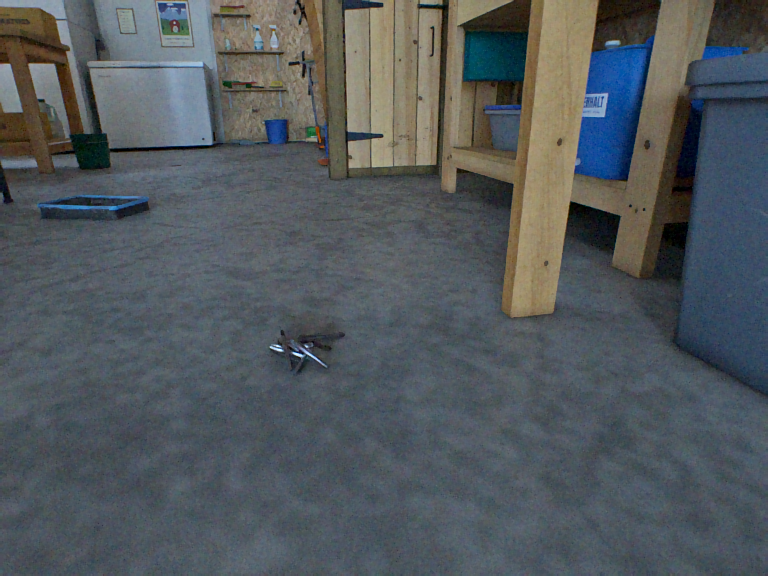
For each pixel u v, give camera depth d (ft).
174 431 1.765
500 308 2.819
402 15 7.423
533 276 2.609
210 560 1.249
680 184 3.399
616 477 1.509
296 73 17.800
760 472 1.516
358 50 7.477
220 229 4.832
